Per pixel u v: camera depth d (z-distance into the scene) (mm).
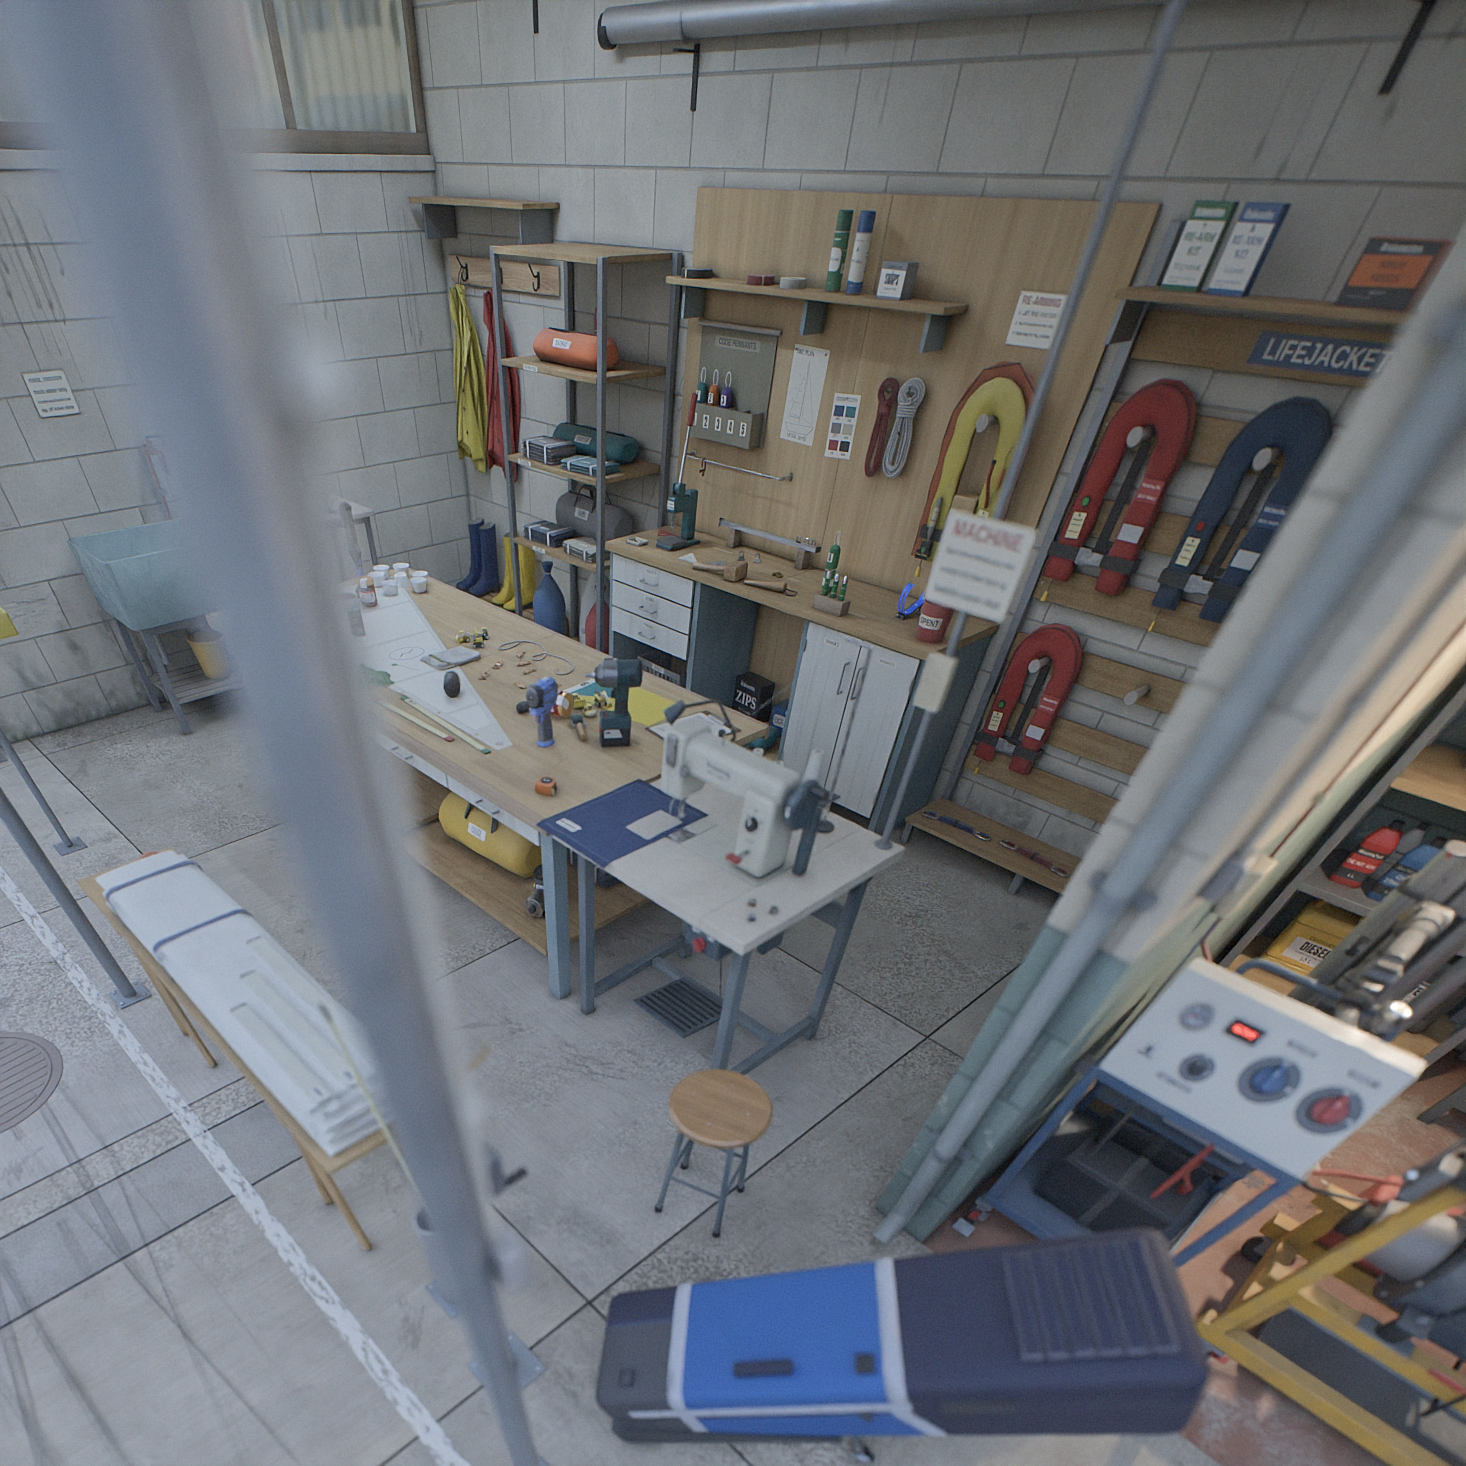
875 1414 1595
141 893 2265
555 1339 2229
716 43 2953
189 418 276
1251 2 2084
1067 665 3169
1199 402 2554
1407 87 1989
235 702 366
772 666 4231
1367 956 2105
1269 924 3171
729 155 3117
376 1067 575
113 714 4671
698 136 3158
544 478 4676
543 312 4084
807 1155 2649
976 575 1762
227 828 3898
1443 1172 1453
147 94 224
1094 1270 1401
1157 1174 2172
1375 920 2053
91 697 4547
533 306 4107
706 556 3849
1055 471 2904
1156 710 3097
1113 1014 1879
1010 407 2820
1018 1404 1433
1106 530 2881
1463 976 1927
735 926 2096
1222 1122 1703
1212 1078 1693
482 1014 3070
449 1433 2063
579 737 2771
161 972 2240
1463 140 1973
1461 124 1963
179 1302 2291
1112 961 1510
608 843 2343
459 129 3871
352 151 3868
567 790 2538
